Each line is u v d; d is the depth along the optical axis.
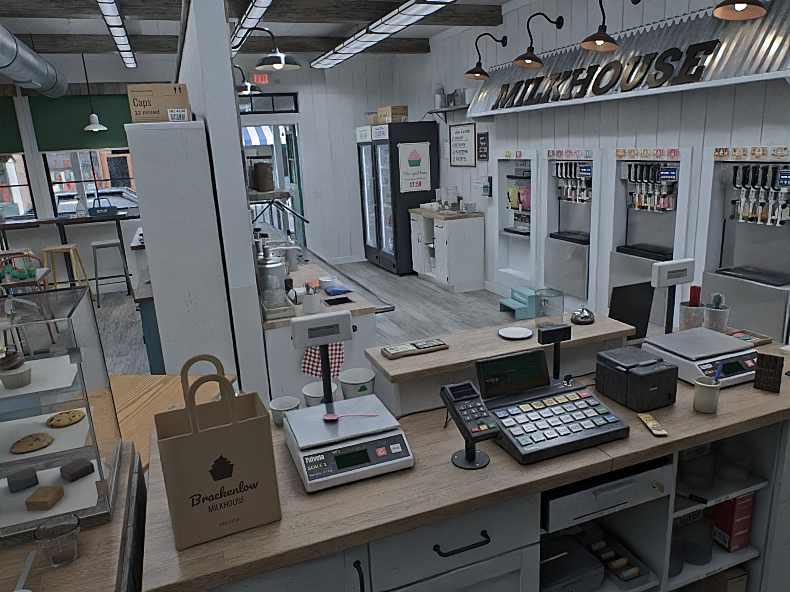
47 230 7.337
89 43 6.071
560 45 5.029
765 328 3.535
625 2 4.283
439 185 7.686
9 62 4.379
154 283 2.669
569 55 4.848
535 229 5.734
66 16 4.556
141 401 2.311
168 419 1.289
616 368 1.739
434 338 1.998
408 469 1.481
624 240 4.785
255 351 2.883
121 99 7.274
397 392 1.752
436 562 1.380
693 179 3.942
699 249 3.954
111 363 5.053
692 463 1.937
